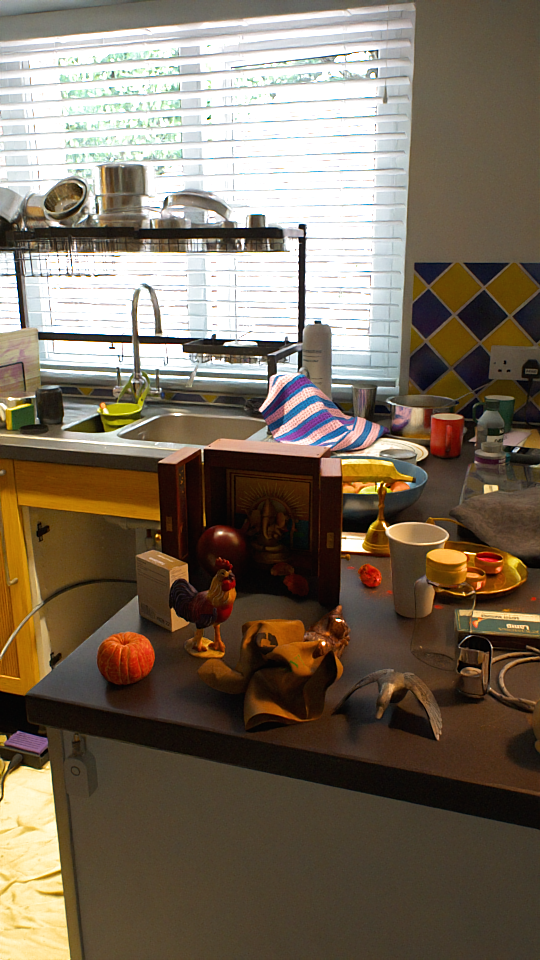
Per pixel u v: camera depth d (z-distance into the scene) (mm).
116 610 2506
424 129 2001
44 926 1624
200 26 2154
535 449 1778
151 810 874
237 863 856
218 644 934
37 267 2603
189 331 2516
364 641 963
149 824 881
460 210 2028
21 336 2361
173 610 982
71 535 2209
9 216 2136
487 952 787
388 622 1011
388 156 2110
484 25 1895
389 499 1299
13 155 2451
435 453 1787
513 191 1977
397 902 804
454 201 2027
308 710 819
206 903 888
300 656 832
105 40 2320
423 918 799
